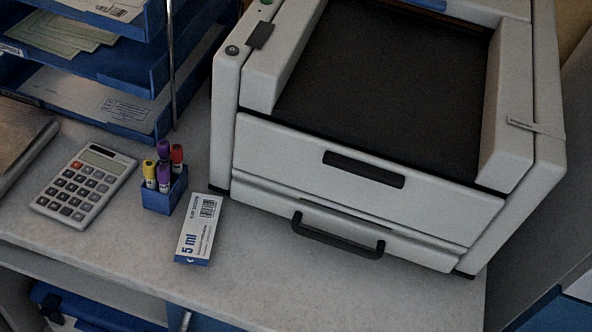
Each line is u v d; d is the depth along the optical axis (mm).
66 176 656
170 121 731
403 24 680
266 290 607
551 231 674
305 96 559
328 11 674
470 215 546
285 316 589
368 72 602
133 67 680
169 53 639
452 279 653
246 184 639
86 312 1002
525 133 510
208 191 688
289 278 621
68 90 759
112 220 638
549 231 680
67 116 738
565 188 676
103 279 802
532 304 662
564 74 814
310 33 626
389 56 629
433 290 639
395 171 534
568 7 798
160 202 635
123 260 606
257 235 654
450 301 632
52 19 711
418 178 531
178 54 677
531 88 561
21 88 749
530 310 662
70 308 1004
